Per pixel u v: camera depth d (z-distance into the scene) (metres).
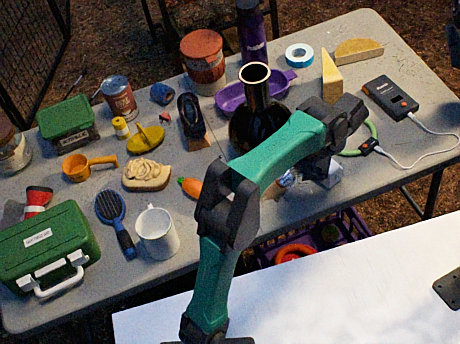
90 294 1.256
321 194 1.328
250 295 1.220
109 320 2.025
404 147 1.375
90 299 1.248
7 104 2.483
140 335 1.201
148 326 1.211
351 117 1.021
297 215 1.302
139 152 1.469
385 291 1.181
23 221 1.292
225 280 0.977
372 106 1.470
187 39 1.501
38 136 1.581
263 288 1.225
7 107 2.487
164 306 1.234
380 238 1.258
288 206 1.321
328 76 1.417
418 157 1.352
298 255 2.035
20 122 2.592
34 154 1.541
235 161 0.890
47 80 2.830
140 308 1.239
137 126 1.482
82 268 1.265
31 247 1.245
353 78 1.541
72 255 1.232
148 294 1.583
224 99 1.543
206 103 1.565
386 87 1.471
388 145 1.386
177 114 1.555
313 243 2.081
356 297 1.183
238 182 0.891
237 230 0.869
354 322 1.151
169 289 1.583
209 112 1.542
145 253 1.299
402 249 1.234
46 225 1.275
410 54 1.565
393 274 1.202
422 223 1.265
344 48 1.575
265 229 1.292
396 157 1.361
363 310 1.164
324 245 2.069
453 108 1.427
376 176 1.336
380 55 1.577
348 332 1.140
